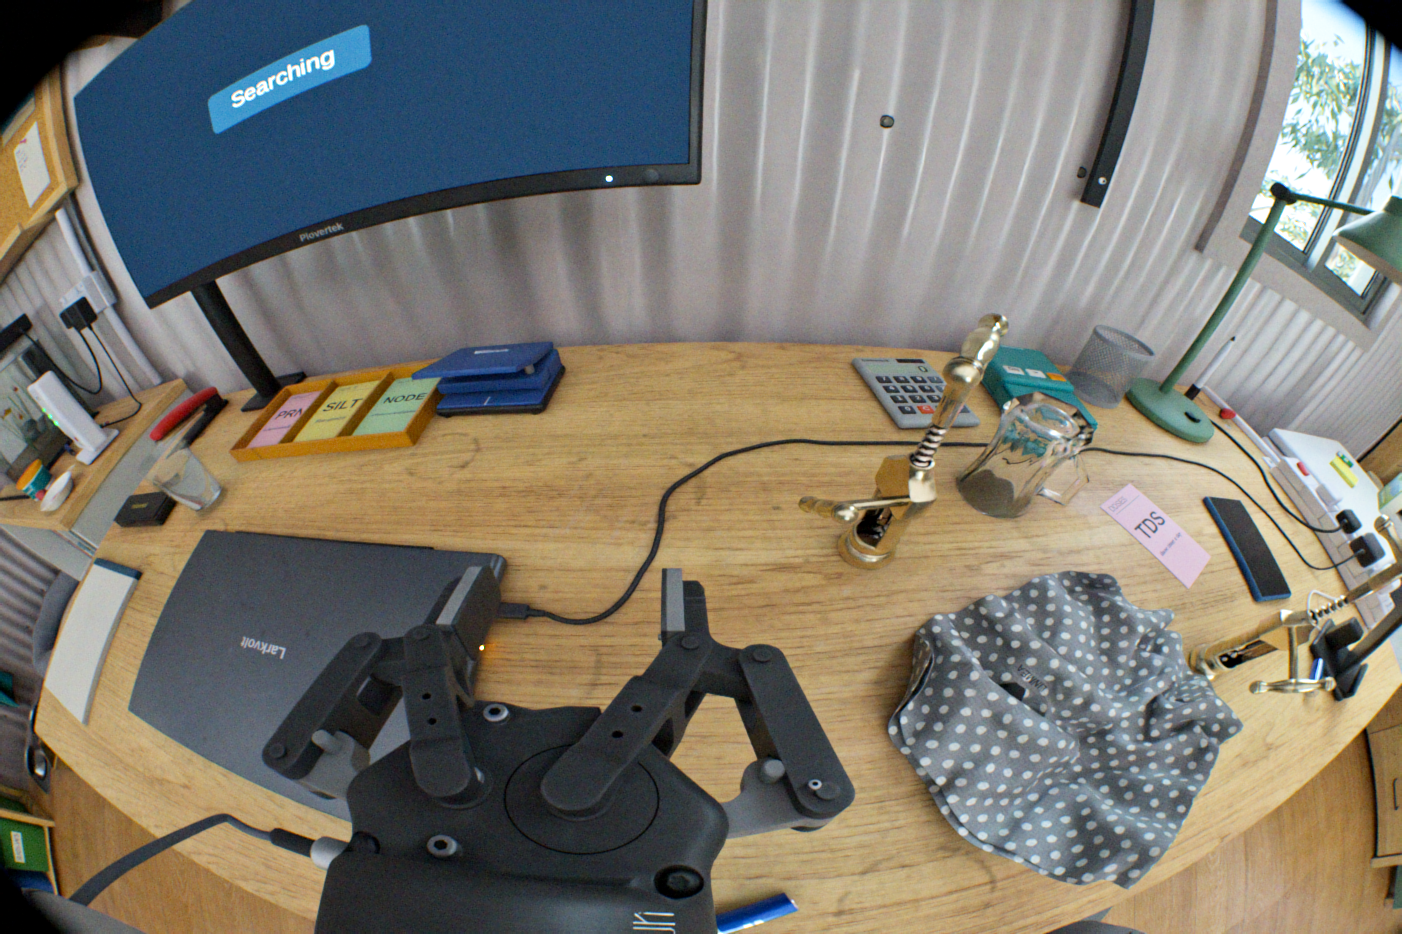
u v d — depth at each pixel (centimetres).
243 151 11.9
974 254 41.3
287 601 22.8
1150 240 36.3
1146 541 31.6
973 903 13.7
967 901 13.9
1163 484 36.9
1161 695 19.0
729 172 34.5
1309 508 33.6
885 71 23.6
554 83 15.1
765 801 8.2
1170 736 17.0
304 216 18.9
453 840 5.6
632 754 8.2
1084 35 13.8
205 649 18.8
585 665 24.4
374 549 26.4
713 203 37.9
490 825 6.4
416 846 5.4
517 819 6.6
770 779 8.5
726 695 12.3
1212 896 33.6
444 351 50.2
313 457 35.6
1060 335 52.4
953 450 38.4
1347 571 26.6
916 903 14.2
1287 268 31.7
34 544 29.4
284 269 33.9
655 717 9.2
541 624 26.0
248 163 13.1
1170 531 32.4
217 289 28.6
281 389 43.5
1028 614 26.1
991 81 22.6
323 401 40.9
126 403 36.9
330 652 20.8
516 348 39.4
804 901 14.8
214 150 10.5
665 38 13.1
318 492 32.4
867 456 37.3
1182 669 21.3
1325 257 29.2
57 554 36.7
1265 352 47.7
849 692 23.7
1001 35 17.0
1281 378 52.6
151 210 11.6
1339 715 16.1
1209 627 25.3
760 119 28.4
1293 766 14.6
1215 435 44.9
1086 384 49.0
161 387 38.9
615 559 29.6
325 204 18.7
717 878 15.8
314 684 8.6
